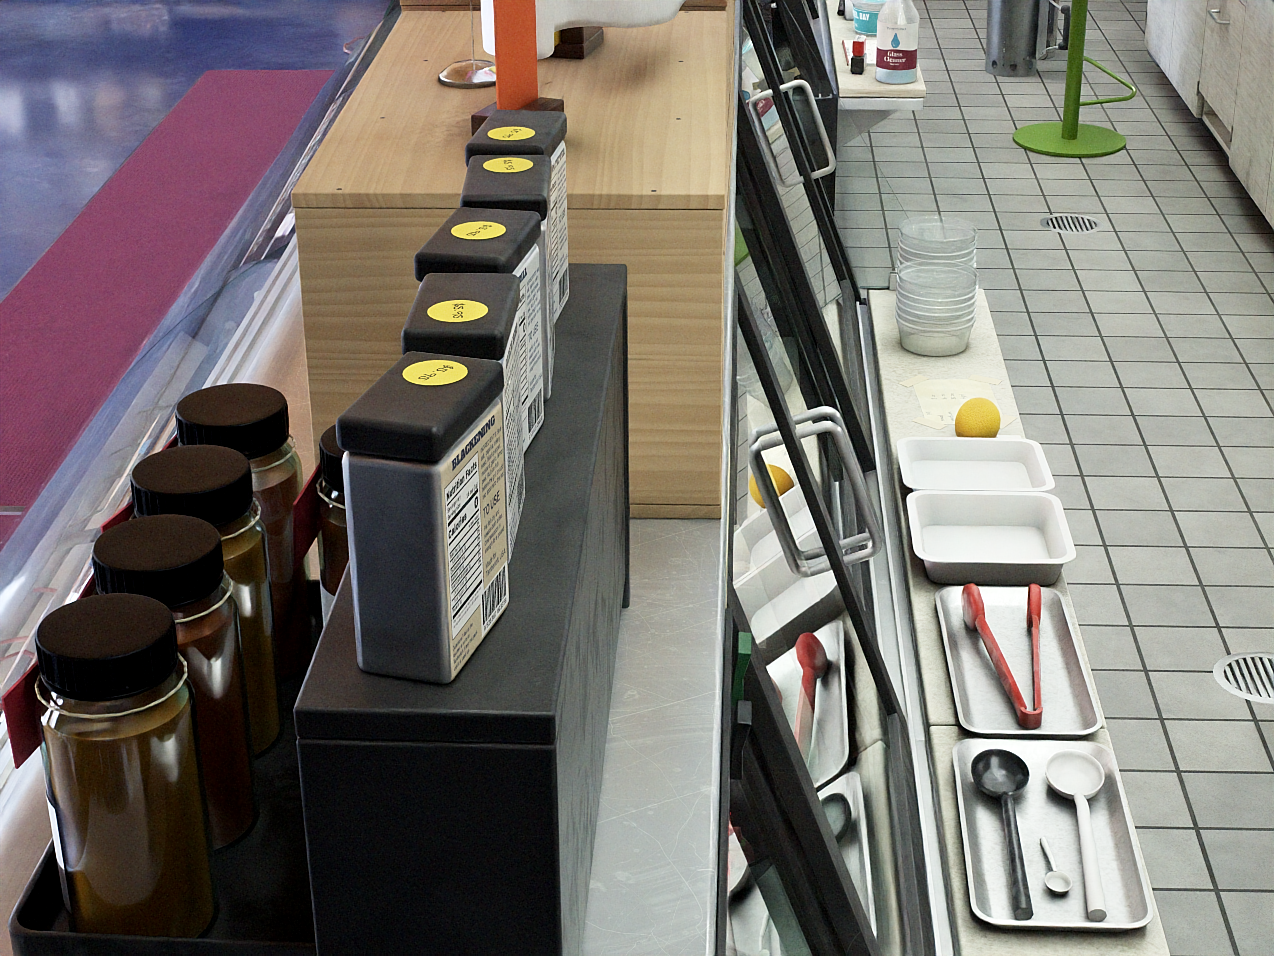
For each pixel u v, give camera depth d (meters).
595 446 0.840
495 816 0.676
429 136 1.221
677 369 1.163
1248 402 4.590
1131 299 5.170
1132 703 3.466
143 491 0.910
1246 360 4.808
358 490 0.649
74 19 8.014
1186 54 6.406
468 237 0.790
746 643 1.107
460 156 1.184
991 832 1.905
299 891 0.881
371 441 0.639
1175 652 3.615
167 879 0.825
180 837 0.823
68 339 4.970
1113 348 4.880
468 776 0.670
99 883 0.820
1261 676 3.542
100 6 8.211
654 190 1.124
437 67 1.366
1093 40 7.567
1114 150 6.284
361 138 1.219
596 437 0.848
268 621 0.960
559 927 0.695
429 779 0.671
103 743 0.790
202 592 0.858
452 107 1.278
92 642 0.788
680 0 1.304
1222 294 5.199
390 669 0.675
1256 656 3.599
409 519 0.648
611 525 0.970
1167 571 3.883
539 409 0.846
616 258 1.136
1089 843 1.849
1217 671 3.554
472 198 0.838
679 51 1.399
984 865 1.859
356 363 1.170
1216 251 5.489
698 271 1.138
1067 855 1.872
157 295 5.234
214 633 0.864
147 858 0.816
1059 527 2.380
